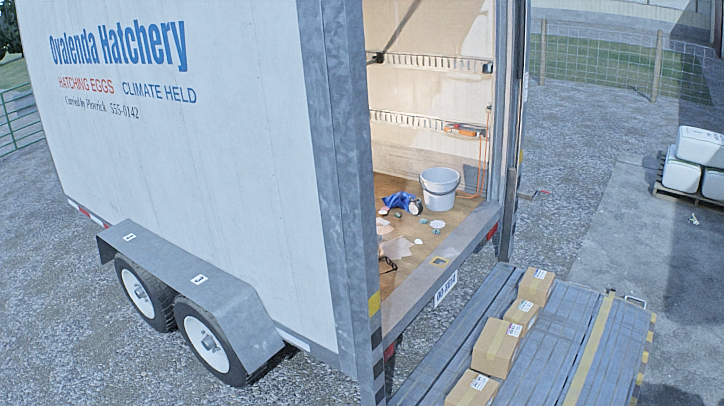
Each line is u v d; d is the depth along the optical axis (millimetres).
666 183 4160
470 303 3096
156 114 2227
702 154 3868
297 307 2132
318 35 1382
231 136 1891
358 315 1864
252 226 2079
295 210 1827
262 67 1602
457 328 2889
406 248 2872
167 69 1997
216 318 2135
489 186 3275
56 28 2716
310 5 1351
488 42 2886
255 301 2303
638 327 2700
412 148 3633
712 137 3839
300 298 2085
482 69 2931
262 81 1632
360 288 1780
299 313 2145
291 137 1661
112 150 2802
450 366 2607
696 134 3928
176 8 1774
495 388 2295
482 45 2921
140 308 3107
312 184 1697
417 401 2400
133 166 2675
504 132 3027
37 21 2945
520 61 2795
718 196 3801
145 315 3095
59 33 2708
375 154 3896
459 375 2537
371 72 3568
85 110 2863
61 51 2790
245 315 2247
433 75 3246
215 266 2493
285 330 2302
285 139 1686
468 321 2937
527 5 2588
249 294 2288
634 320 2755
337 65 1392
